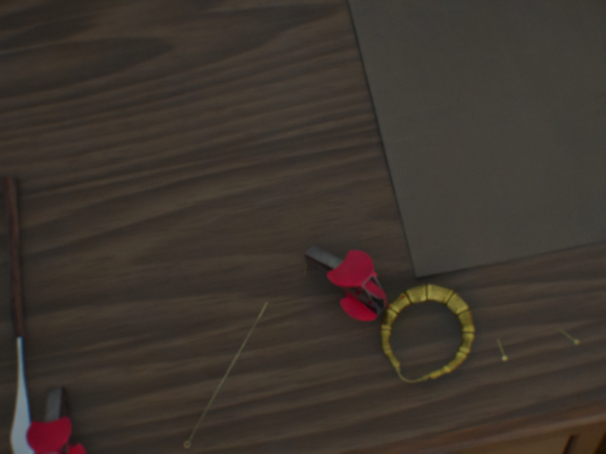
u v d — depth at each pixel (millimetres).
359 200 791
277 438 733
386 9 844
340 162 803
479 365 742
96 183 809
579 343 743
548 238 769
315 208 791
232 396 745
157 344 762
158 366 756
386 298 763
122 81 839
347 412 736
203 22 854
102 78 841
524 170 789
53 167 817
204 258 783
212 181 804
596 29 826
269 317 764
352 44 838
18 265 782
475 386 737
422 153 799
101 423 744
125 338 765
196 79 836
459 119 807
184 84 835
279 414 738
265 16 852
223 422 739
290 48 840
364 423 733
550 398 731
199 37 849
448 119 807
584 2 835
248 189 800
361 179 797
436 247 772
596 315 749
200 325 765
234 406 742
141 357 759
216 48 844
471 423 728
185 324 766
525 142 796
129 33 854
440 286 764
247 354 755
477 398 734
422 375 742
